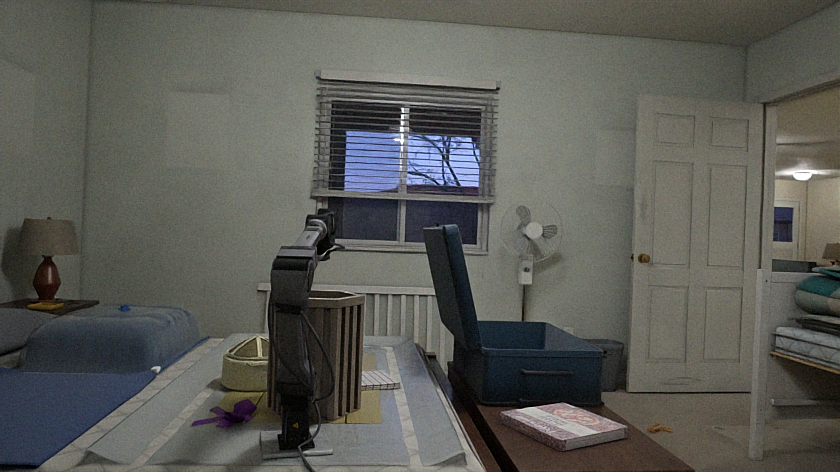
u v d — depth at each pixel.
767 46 4.032
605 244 4.164
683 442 3.005
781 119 6.675
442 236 1.929
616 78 4.167
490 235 4.084
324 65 3.969
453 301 1.998
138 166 3.855
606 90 4.160
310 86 3.960
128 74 3.845
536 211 4.115
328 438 1.413
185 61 3.880
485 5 3.715
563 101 4.130
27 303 2.942
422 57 4.033
